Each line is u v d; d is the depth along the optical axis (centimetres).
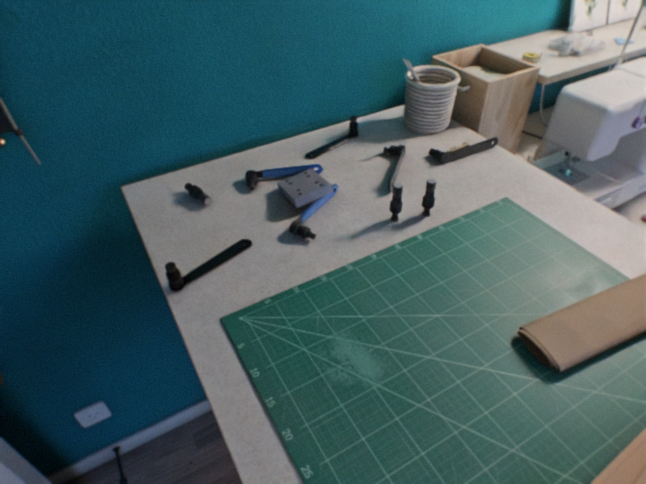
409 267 75.3
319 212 87.4
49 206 95.2
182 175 98.1
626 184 109.5
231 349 64.1
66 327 114.9
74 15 78.4
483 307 68.6
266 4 93.6
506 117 116.5
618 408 56.2
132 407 145.4
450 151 101.3
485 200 89.3
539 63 121.2
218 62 95.6
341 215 86.6
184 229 84.4
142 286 119.5
